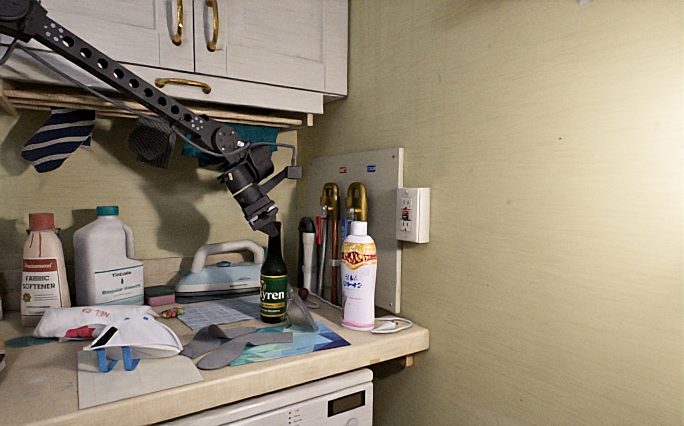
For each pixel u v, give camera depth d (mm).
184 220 1243
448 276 863
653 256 555
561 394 670
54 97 831
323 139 1267
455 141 833
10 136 1012
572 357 652
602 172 604
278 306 942
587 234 626
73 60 687
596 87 607
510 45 721
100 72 699
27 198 1039
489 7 754
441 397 894
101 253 975
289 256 1438
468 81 800
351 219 1024
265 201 896
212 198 1282
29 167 1036
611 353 604
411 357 961
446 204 860
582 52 621
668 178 538
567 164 647
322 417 807
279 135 1383
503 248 750
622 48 576
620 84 580
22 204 1035
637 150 566
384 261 1016
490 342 782
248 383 696
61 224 1081
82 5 808
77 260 992
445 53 846
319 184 1269
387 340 854
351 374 850
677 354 537
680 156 526
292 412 770
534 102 688
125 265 1025
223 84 954
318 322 950
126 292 1031
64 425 559
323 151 1270
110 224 1006
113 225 1011
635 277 574
